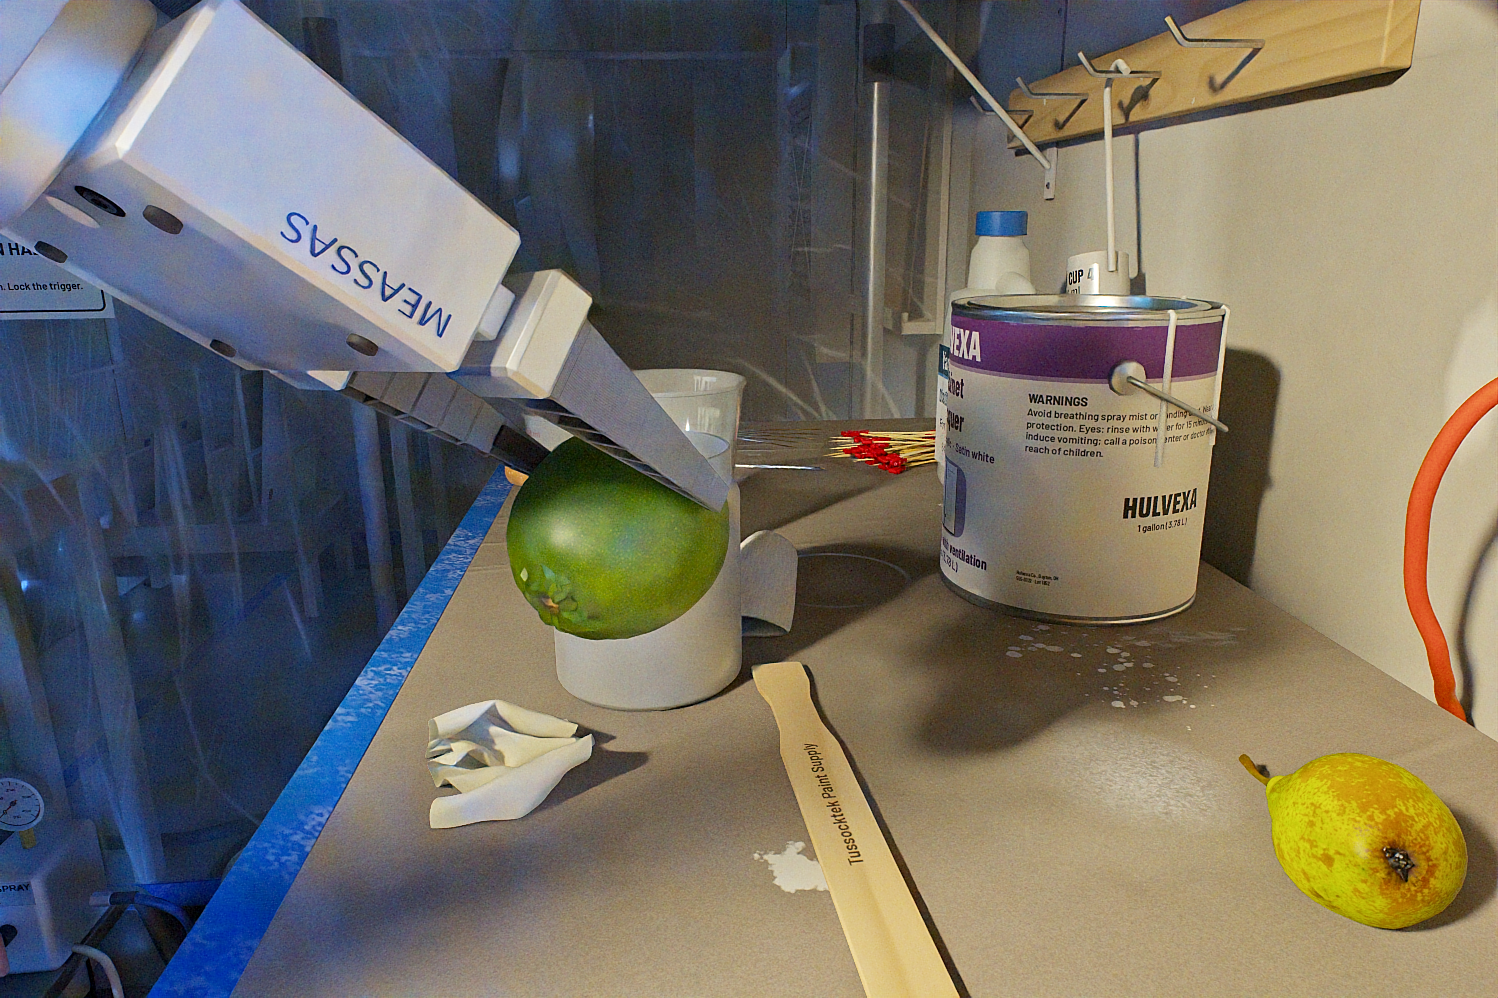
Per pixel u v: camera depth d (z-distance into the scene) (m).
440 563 0.723
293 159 0.167
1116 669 0.543
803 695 0.506
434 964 0.331
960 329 0.622
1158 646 0.574
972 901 0.359
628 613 0.271
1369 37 0.561
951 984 0.313
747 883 0.370
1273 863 0.379
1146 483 0.579
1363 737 0.471
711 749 0.465
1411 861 0.313
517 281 0.208
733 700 0.512
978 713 0.497
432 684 0.533
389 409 0.289
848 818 0.401
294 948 0.338
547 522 0.267
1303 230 0.653
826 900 0.361
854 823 0.398
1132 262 0.888
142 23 0.175
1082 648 0.572
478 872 0.378
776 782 0.437
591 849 0.391
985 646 0.575
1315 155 0.639
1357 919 0.332
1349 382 0.614
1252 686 0.524
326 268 0.173
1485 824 0.403
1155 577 0.599
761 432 1.164
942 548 0.680
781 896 0.363
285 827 0.406
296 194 0.168
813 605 0.639
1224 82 0.705
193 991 0.319
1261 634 0.589
